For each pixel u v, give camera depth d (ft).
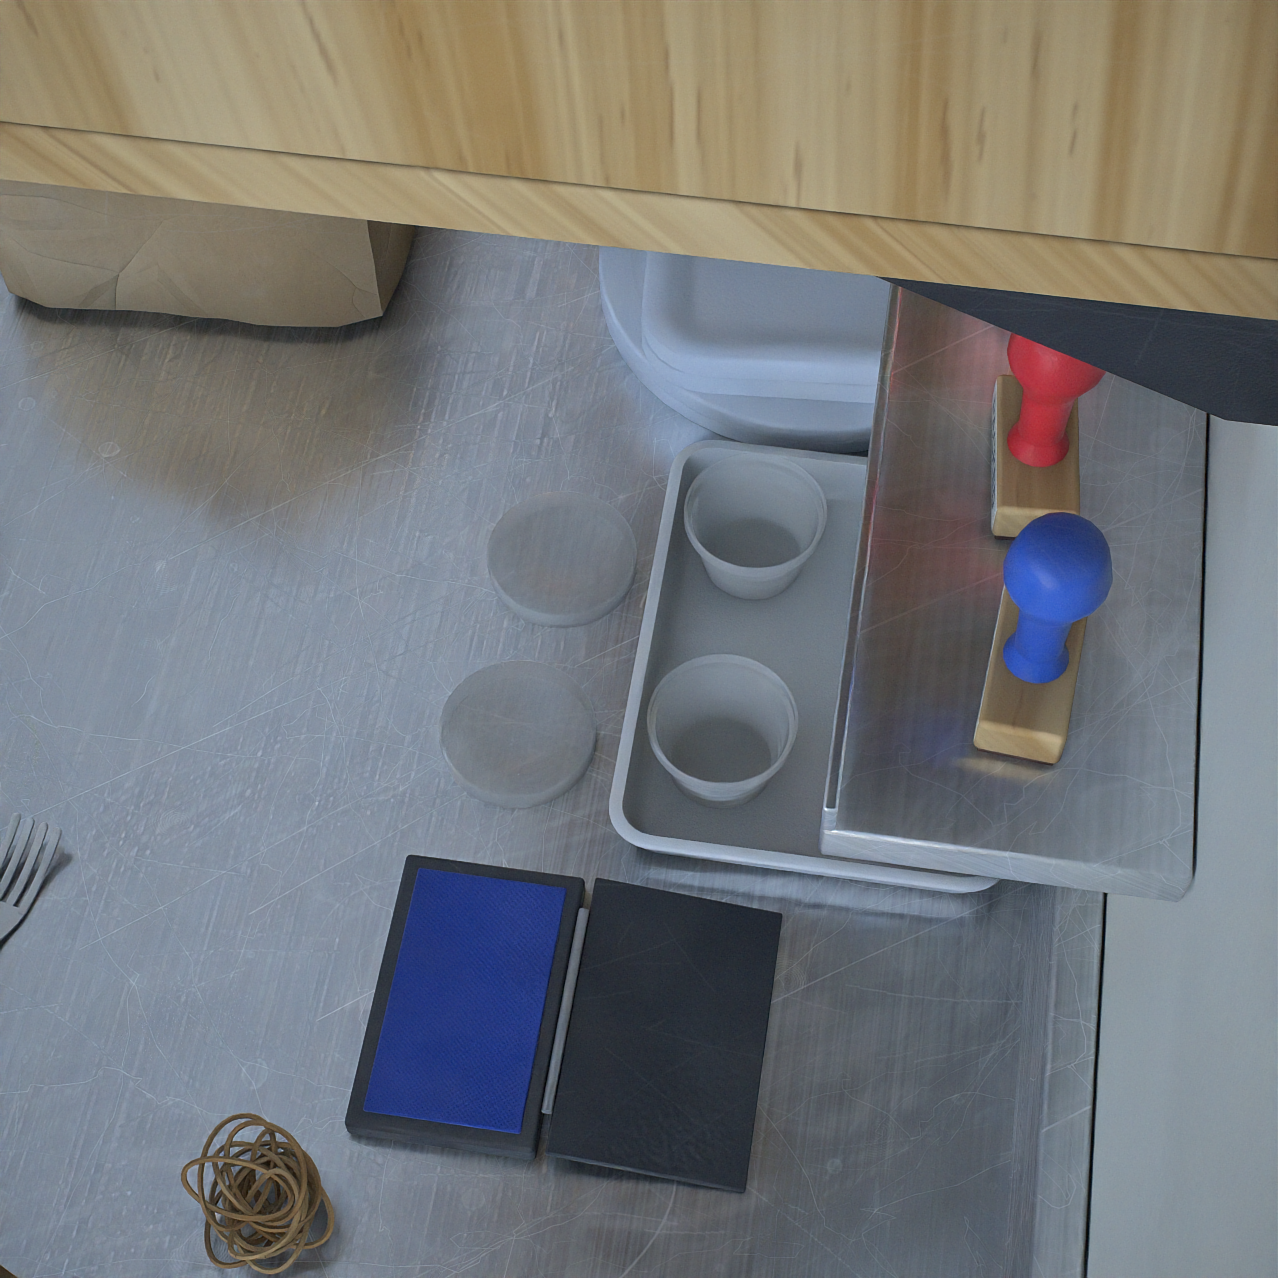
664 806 2.913
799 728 2.970
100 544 3.153
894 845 1.992
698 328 3.168
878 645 2.089
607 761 2.961
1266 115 1.206
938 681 2.068
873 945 2.819
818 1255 2.617
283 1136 2.617
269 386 3.295
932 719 2.047
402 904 2.818
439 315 3.360
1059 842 1.981
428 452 3.228
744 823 2.898
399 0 1.233
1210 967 1.840
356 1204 2.656
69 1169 2.683
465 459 3.221
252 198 1.392
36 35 1.300
